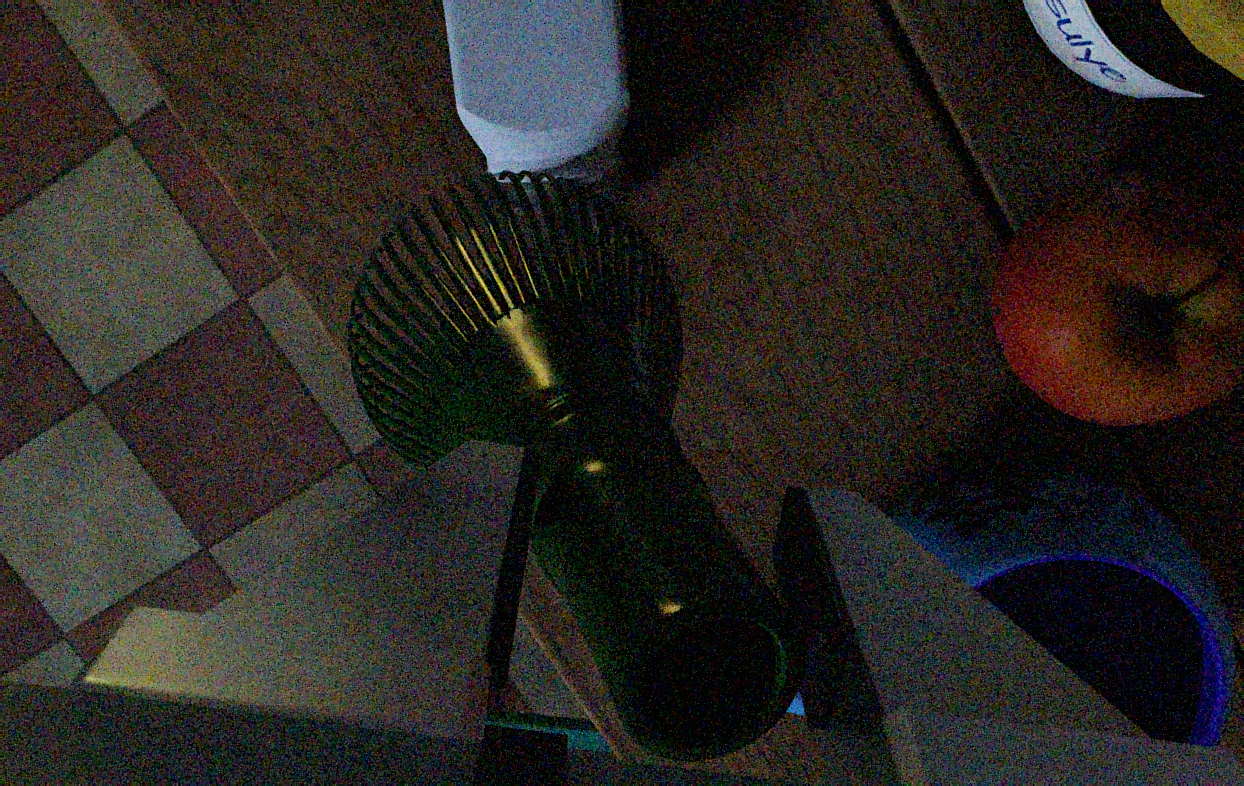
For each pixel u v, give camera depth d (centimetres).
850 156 34.0
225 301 117.9
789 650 11.4
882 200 34.2
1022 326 29.9
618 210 19.7
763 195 34.3
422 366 17.0
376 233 35.1
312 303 35.7
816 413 35.9
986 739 8.9
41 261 117.7
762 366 35.6
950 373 35.4
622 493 12.9
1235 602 36.9
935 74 33.4
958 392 35.6
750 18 33.1
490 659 10.9
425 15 33.5
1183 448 35.8
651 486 12.9
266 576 10.1
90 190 115.7
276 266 116.9
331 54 33.9
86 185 115.6
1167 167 33.7
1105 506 31.1
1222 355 28.6
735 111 33.8
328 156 34.6
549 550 13.5
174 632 8.8
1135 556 29.9
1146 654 35.9
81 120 114.0
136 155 114.7
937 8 32.9
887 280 34.8
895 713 9.2
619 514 12.5
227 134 34.6
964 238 34.4
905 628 10.8
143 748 6.8
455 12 28.9
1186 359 28.8
